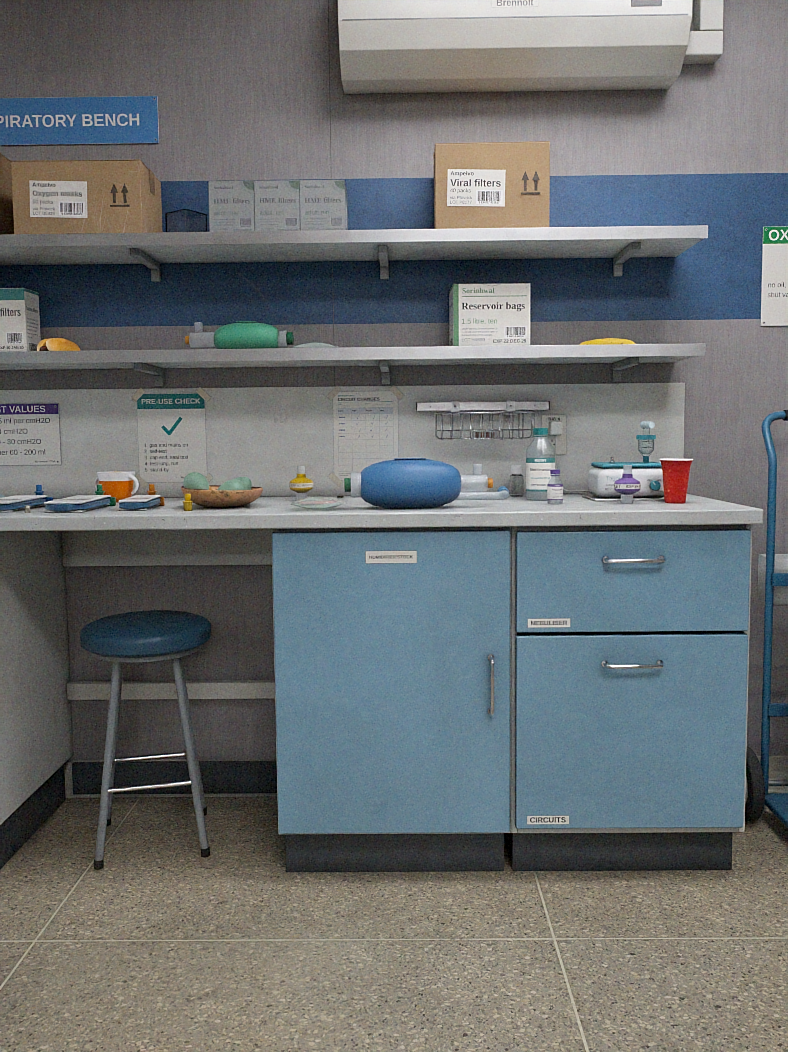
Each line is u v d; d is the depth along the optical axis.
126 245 2.349
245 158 2.591
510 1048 1.591
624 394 2.635
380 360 2.421
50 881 2.208
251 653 2.722
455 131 2.578
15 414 2.655
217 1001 1.732
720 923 1.988
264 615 2.711
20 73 2.576
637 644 2.110
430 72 2.444
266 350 2.369
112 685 2.290
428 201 2.597
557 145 2.579
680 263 2.605
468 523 2.067
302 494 2.671
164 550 2.666
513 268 2.611
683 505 2.184
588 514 2.062
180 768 2.725
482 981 1.786
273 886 2.172
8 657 2.304
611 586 2.098
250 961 1.863
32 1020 1.681
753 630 2.699
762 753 2.491
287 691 2.128
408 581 2.102
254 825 2.515
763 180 2.582
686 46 2.382
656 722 2.126
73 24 2.563
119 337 2.641
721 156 2.577
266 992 1.758
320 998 1.738
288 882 2.191
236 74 2.570
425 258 2.583
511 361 2.526
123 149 2.592
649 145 2.576
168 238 2.345
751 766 2.448
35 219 2.372
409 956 1.875
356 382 2.645
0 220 2.484
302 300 2.626
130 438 2.661
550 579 2.098
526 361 2.532
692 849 2.224
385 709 2.130
